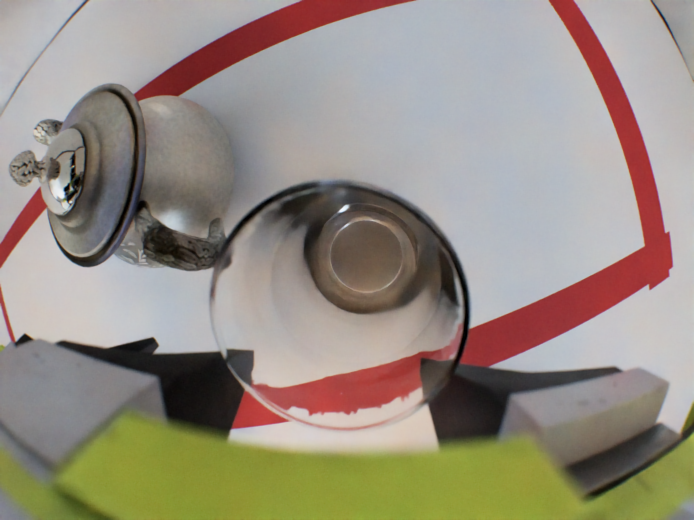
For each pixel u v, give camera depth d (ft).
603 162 0.636
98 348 0.174
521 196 0.672
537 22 0.607
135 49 0.717
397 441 0.767
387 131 0.686
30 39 0.616
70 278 0.830
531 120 0.648
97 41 0.726
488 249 0.694
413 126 0.680
